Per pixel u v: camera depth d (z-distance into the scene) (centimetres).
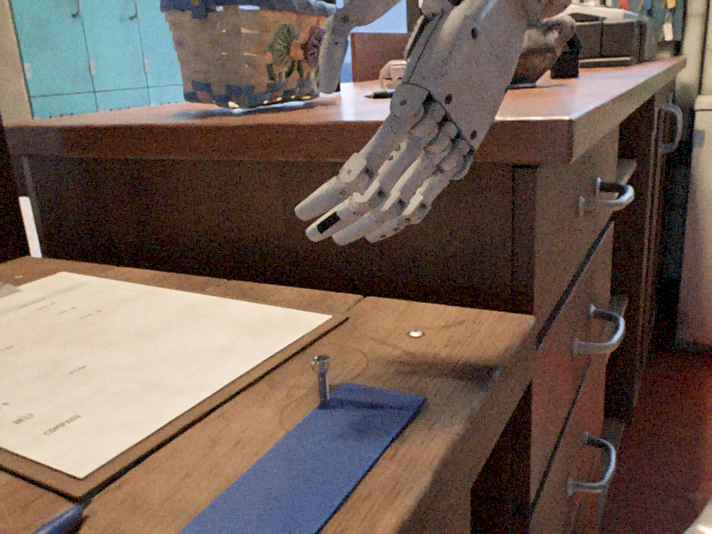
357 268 59.2
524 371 43.8
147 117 72.8
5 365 41.7
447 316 46.6
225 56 69.6
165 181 66.6
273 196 61.1
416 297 57.4
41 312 50.9
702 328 213.4
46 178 74.6
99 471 30.2
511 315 46.1
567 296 68.0
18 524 27.3
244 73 69.6
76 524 27.1
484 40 35.5
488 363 39.2
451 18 34.4
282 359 40.7
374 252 58.0
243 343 43.0
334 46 32.8
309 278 62.0
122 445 31.9
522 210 51.1
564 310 65.7
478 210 52.5
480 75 36.4
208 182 64.1
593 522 106.4
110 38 263.8
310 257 61.2
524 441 57.0
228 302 50.7
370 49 154.2
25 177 76.2
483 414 35.6
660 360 216.6
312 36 74.3
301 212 35.5
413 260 56.5
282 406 35.6
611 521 144.5
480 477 59.8
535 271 52.3
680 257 238.3
